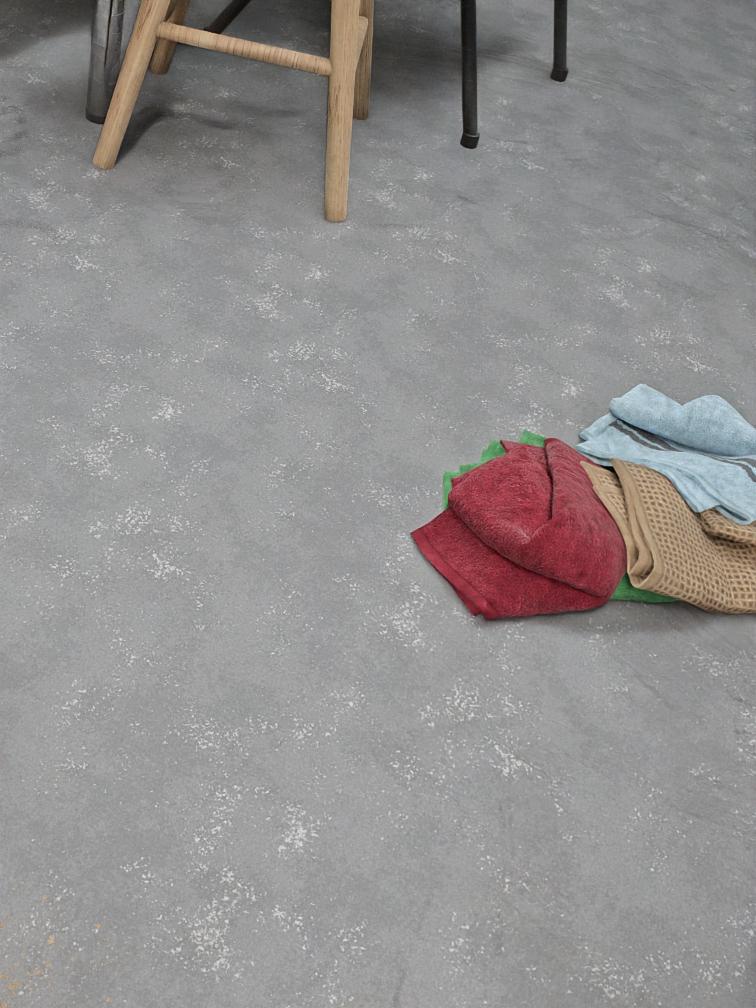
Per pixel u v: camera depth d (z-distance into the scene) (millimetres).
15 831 811
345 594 1023
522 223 1573
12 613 952
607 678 997
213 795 856
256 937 781
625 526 1049
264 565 1034
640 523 1053
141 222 1428
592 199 1656
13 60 1706
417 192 1593
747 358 1407
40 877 789
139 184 1495
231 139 1625
